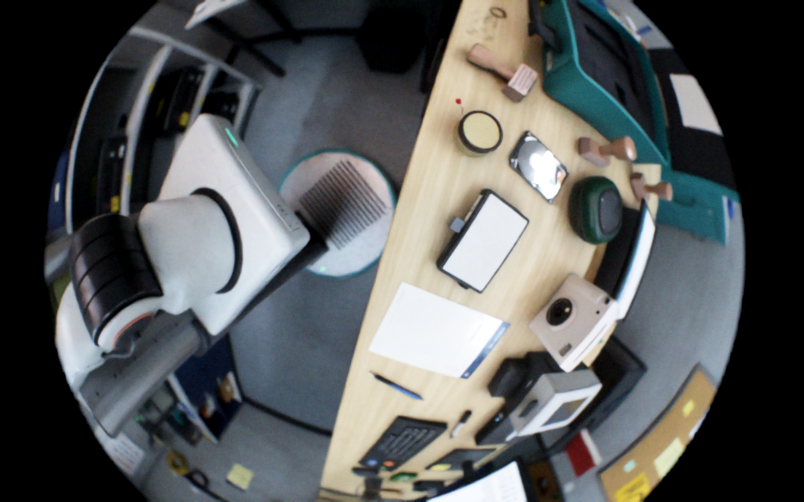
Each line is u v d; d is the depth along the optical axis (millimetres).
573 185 265
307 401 1735
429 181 283
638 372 539
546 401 248
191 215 182
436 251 309
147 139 567
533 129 248
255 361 1630
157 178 693
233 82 958
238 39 460
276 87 995
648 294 774
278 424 1733
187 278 166
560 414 250
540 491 1535
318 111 1051
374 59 823
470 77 233
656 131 139
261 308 1442
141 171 623
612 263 265
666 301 584
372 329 351
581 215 239
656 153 139
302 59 934
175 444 714
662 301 623
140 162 586
